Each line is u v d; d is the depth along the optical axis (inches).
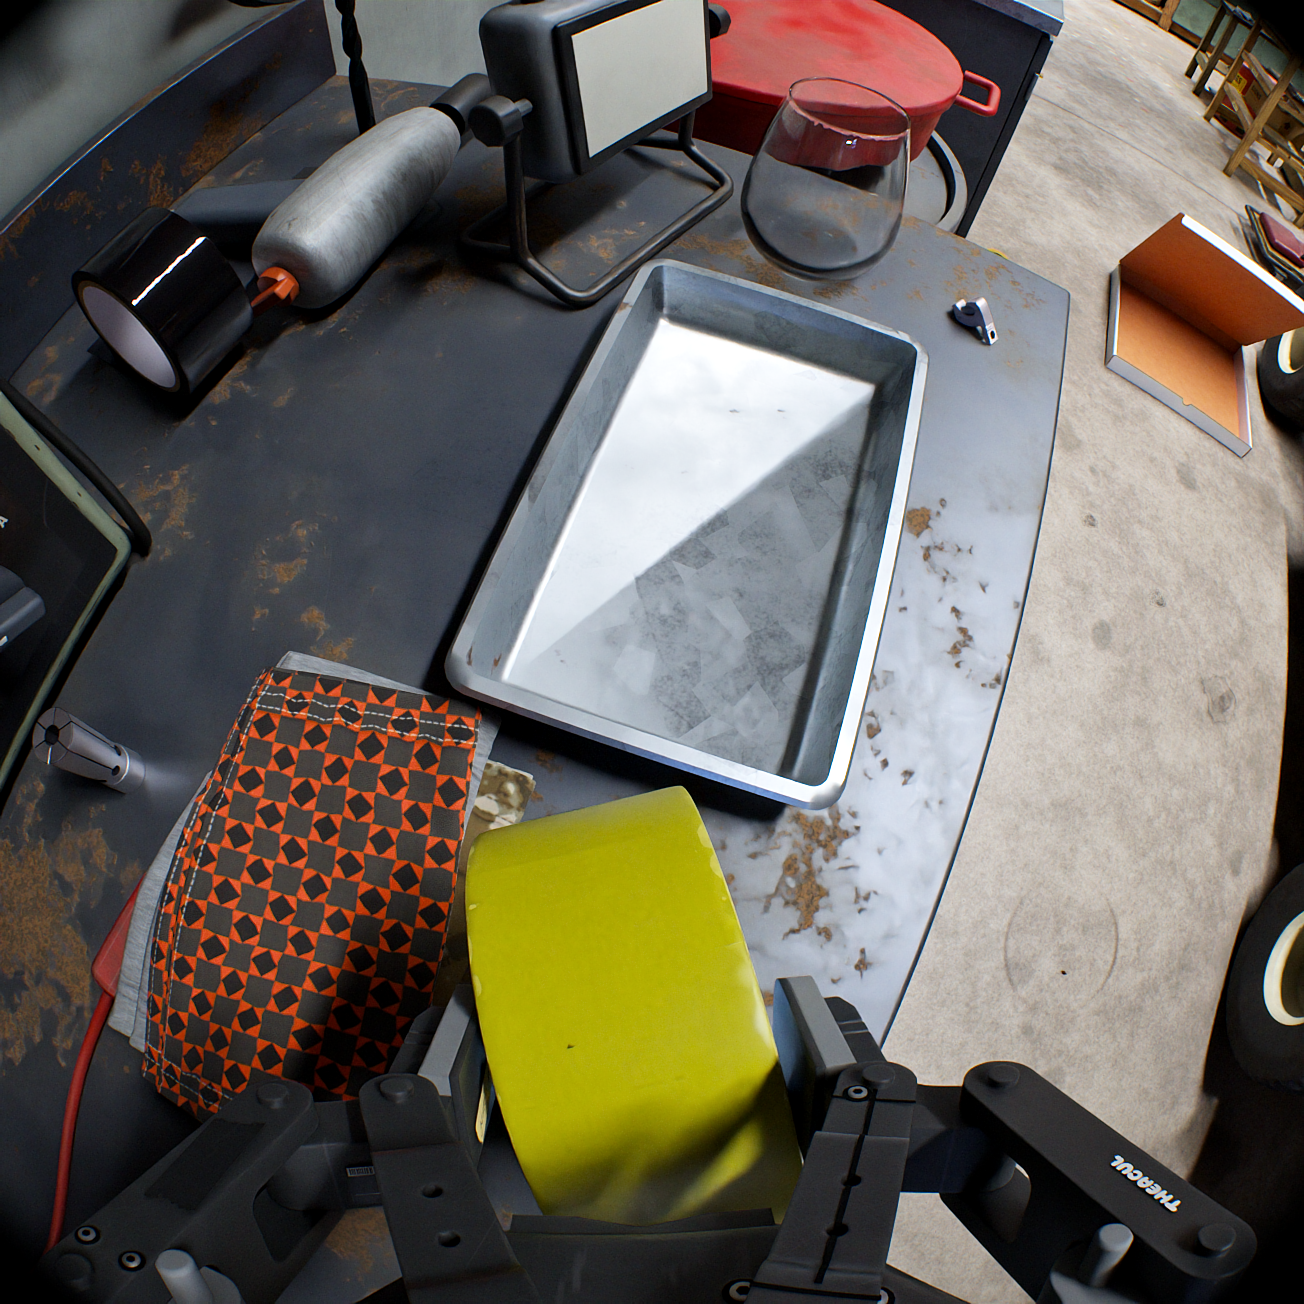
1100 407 62.20
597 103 11.82
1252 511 59.93
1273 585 56.93
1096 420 61.50
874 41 22.44
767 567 13.19
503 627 12.02
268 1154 3.11
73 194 13.14
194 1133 3.10
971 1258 36.23
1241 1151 37.98
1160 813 48.37
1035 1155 2.97
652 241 15.75
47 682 10.75
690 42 12.48
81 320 14.94
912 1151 3.64
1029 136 81.68
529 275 15.61
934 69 22.48
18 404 9.46
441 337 14.83
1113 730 50.56
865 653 11.36
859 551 13.09
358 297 15.20
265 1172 3.04
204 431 13.76
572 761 11.91
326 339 14.72
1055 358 15.97
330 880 10.31
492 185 16.84
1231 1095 39.98
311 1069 8.64
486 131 11.23
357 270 14.16
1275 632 55.04
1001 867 46.58
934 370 15.37
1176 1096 40.28
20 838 10.55
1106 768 49.45
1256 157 98.54
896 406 13.91
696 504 13.55
